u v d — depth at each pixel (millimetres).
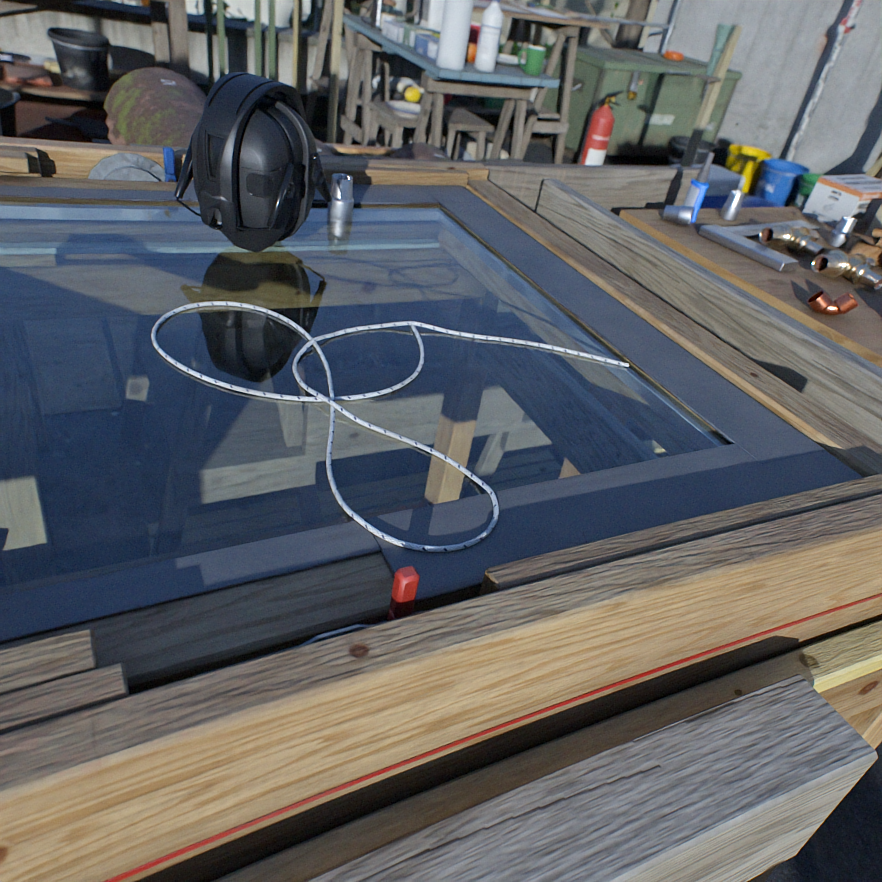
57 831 285
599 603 381
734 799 394
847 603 534
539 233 906
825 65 4860
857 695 569
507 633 355
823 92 4887
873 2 4577
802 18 4968
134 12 4034
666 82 4957
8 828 272
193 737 290
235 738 303
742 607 459
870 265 1111
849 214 1362
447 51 2865
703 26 5656
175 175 881
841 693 548
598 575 397
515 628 358
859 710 596
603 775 391
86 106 4185
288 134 689
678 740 416
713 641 470
